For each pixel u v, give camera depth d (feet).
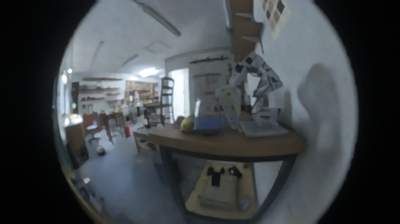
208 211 1.589
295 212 0.317
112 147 5.005
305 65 0.591
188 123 1.150
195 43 7.893
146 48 7.045
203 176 2.965
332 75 0.208
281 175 0.803
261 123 1.109
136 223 0.982
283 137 0.829
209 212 1.556
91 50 2.636
